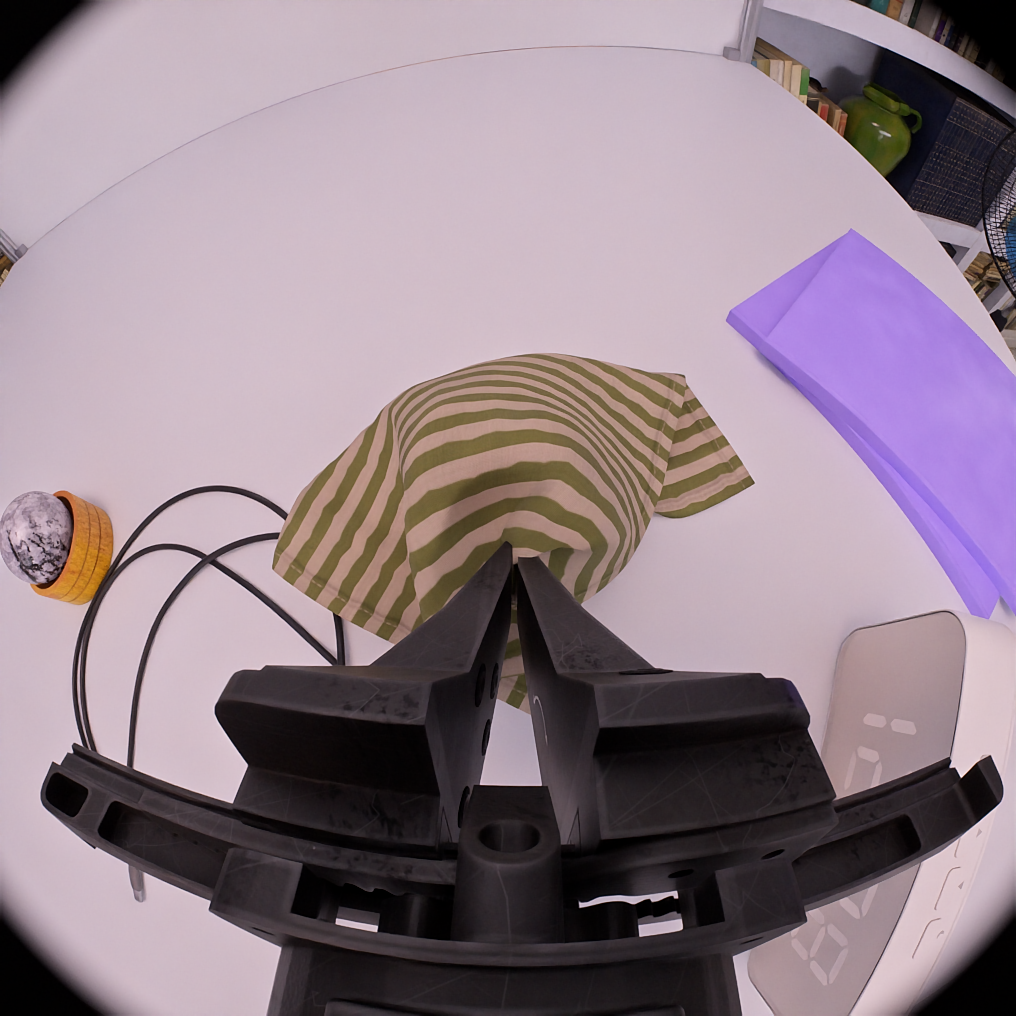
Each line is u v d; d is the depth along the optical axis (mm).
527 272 254
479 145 315
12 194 336
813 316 210
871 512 190
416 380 233
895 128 536
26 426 268
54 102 255
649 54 401
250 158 363
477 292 251
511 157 304
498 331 240
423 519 131
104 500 229
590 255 256
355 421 228
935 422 183
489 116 336
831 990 67
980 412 183
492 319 243
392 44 387
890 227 265
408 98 371
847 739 139
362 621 179
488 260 260
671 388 206
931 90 437
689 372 223
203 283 287
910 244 258
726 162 293
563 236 264
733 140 308
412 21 360
